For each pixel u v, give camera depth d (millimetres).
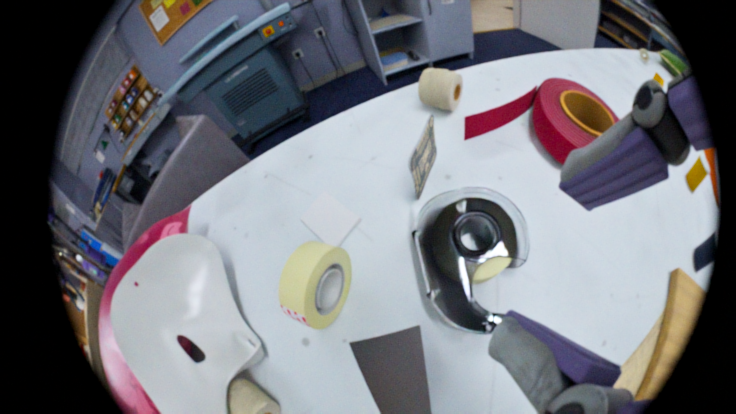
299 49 1561
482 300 131
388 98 259
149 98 1072
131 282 90
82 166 782
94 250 773
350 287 158
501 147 186
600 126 149
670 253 76
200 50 1136
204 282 150
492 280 136
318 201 198
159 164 1427
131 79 832
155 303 106
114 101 787
